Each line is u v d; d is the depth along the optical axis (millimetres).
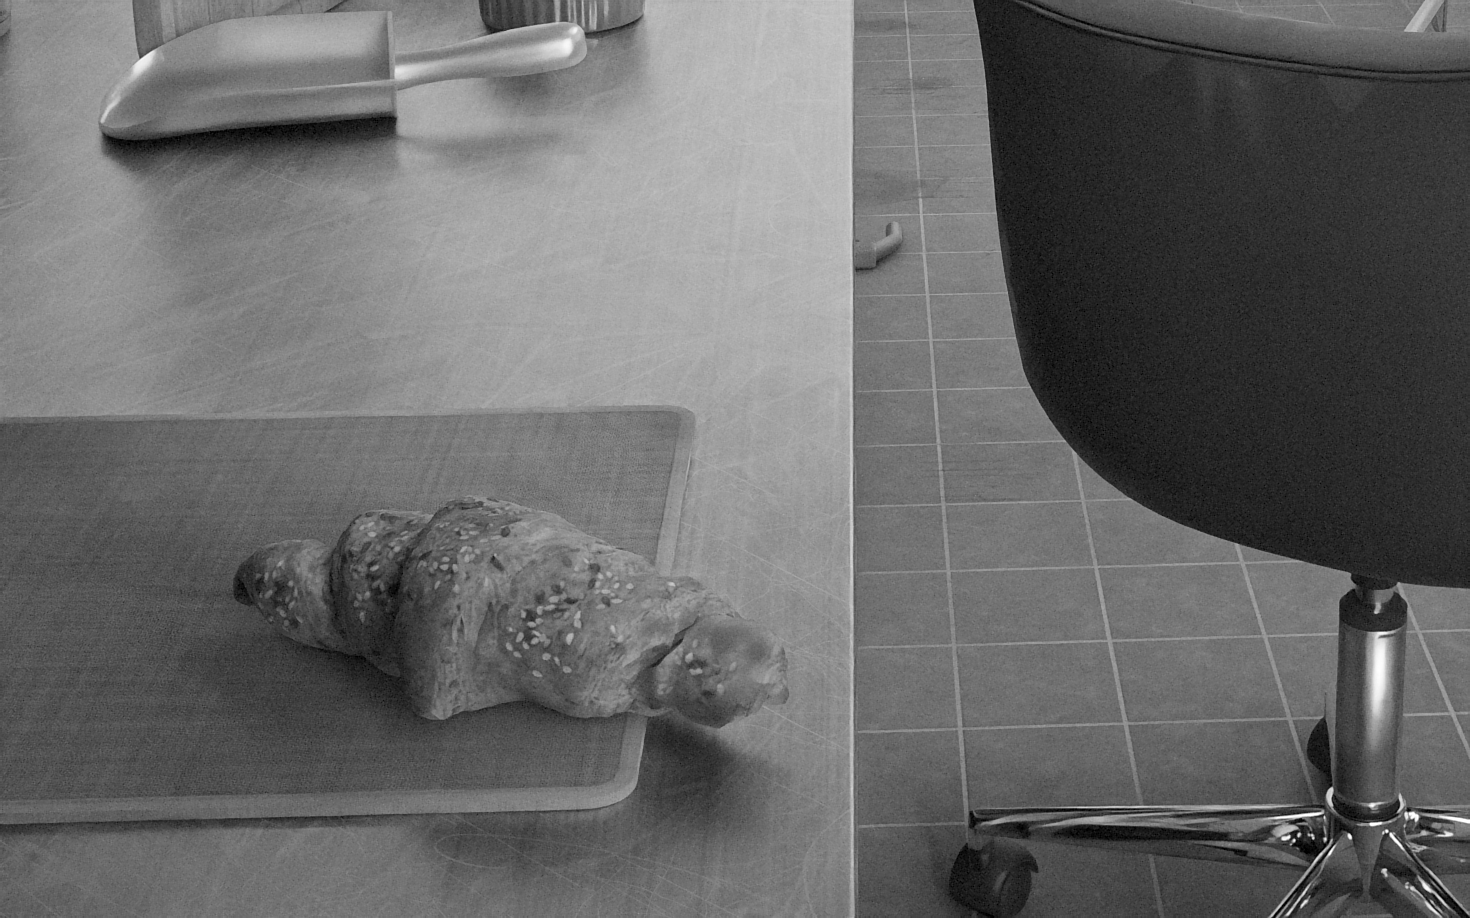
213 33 1219
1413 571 1697
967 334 3292
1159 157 1632
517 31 1213
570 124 1197
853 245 1051
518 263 1028
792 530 808
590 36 1336
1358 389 1632
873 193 3799
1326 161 1570
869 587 2656
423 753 681
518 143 1171
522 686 687
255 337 956
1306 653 2528
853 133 1189
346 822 656
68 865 638
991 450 2966
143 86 1209
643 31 1344
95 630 743
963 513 2815
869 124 4109
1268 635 2561
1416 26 4068
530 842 647
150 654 730
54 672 720
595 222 1072
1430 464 1638
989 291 3431
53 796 662
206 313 979
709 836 650
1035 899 2145
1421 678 2482
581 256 1035
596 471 841
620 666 678
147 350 945
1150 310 1690
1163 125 1620
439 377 921
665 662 681
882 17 4703
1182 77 1596
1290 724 2404
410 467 844
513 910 620
